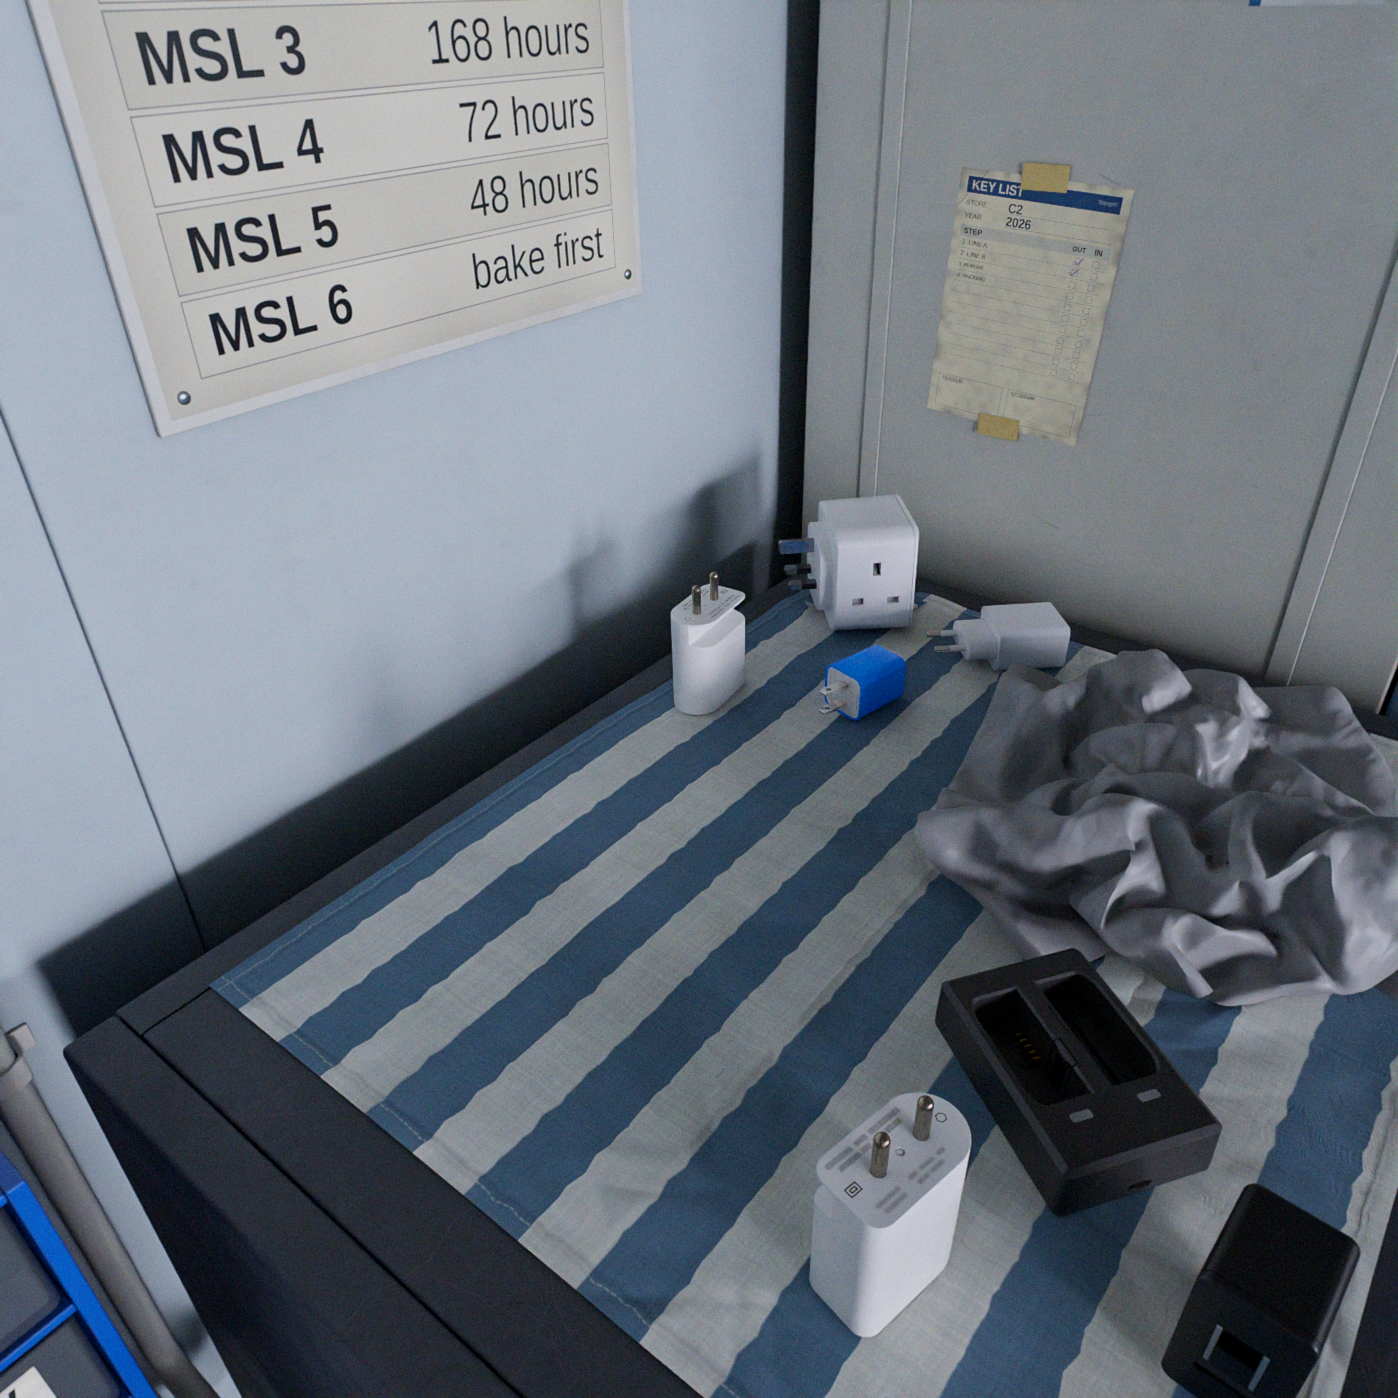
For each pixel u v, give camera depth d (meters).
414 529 0.587
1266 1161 0.387
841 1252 0.325
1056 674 0.661
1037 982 0.427
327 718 0.583
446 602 0.623
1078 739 0.570
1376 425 0.578
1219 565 0.662
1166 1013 0.443
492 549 0.638
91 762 0.486
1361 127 0.526
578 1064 0.428
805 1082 0.418
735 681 0.646
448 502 0.599
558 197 0.584
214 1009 0.456
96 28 0.391
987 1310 0.345
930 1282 0.353
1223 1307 0.298
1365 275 0.551
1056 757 0.557
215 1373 0.684
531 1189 0.383
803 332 0.818
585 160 0.591
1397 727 0.610
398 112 0.495
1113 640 0.696
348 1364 0.352
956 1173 0.323
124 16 0.397
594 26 0.566
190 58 0.419
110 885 0.513
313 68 0.458
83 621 0.464
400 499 0.573
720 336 0.741
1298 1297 0.293
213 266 0.452
